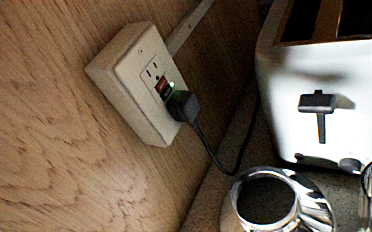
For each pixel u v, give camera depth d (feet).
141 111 0.868
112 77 0.764
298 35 1.234
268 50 0.970
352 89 0.834
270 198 1.240
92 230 0.891
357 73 0.798
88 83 0.829
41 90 0.712
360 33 1.179
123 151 0.975
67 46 0.761
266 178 1.293
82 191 0.846
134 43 0.805
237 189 1.043
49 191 0.756
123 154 0.976
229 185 1.369
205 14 1.346
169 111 0.930
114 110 0.923
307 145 1.114
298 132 1.078
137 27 0.857
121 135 0.960
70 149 0.798
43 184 0.740
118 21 0.902
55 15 0.725
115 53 0.784
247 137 1.508
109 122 0.910
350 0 1.220
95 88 0.852
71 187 0.812
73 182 0.816
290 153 1.212
